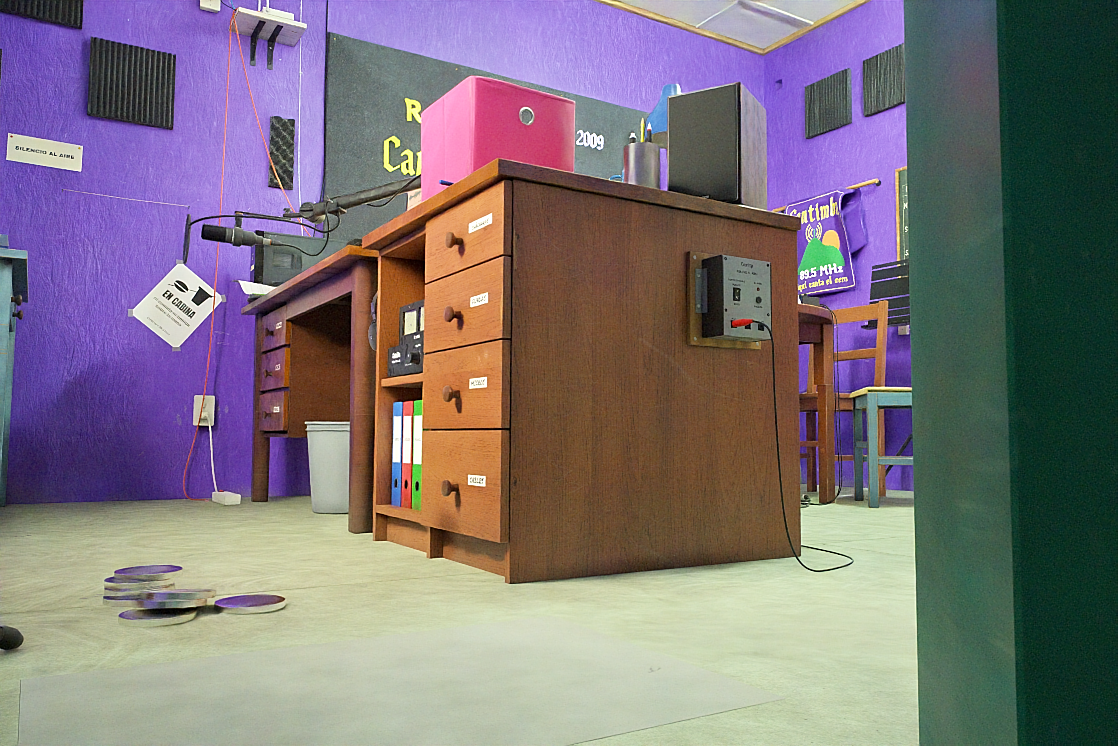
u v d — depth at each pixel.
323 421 3.025
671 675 0.929
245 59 3.598
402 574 1.592
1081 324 0.214
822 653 1.031
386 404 2.114
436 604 1.313
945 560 0.271
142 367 3.330
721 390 1.775
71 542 2.023
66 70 3.249
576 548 1.570
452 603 1.321
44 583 1.471
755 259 1.847
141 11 3.398
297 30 3.556
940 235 0.276
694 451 1.729
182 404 3.398
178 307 3.409
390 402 2.120
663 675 0.929
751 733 0.751
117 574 1.336
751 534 1.797
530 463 1.530
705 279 1.733
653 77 4.748
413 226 1.900
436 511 1.727
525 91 1.903
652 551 1.660
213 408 3.420
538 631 1.134
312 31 3.755
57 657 0.988
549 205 1.580
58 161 3.218
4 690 0.860
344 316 3.085
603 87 4.565
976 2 0.240
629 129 4.610
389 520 2.085
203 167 3.488
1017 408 0.215
